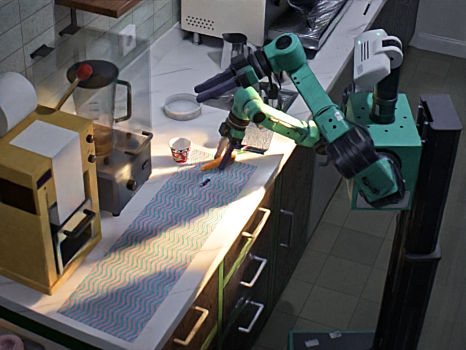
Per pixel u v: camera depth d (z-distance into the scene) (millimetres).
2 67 2046
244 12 2892
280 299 3040
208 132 2527
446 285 3120
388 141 1885
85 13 2399
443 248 3333
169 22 2987
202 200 2207
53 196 1746
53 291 1820
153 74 2855
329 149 1617
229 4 2905
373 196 1736
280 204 2640
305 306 3008
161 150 2425
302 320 2938
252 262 2453
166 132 2517
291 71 1810
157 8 2867
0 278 1872
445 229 3451
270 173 2338
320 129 1652
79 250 1912
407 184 1922
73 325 1749
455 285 3119
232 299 2325
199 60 2964
